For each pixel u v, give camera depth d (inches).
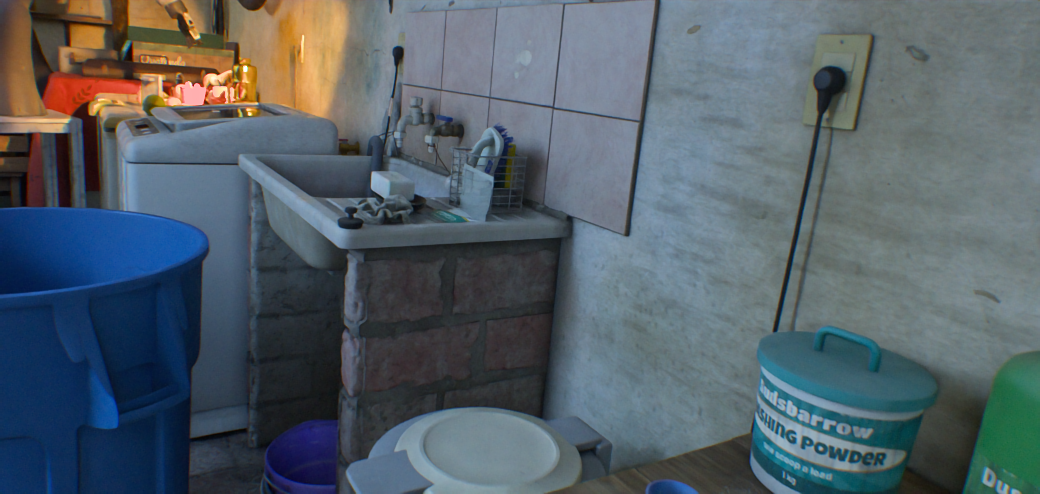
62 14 168.86
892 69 32.69
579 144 52.65
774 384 28.47
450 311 51.80
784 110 37.78
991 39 29.11
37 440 42.38
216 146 74.13
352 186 78.12
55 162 118.63
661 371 46.76
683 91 44.01
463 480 36.33
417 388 51.88
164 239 59.86
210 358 79.28
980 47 29.48
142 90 99.08
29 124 103.40
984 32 29.32
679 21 44.05
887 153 33.07
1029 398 23.16
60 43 170.64
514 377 56.65
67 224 60.08
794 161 37.39
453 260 50.87
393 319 49.25
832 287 35.80
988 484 24.44
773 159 38.52
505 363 55.60
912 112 32.00
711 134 42.21
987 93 29.33
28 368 41.03
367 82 91.49
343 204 55.06
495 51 62.55
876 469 26.84
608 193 50.00
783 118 37.86
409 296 49.51
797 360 28.39
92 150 131.18
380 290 48.18
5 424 41.18
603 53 49.83
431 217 52.35
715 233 42.27
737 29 40.23
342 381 51.15
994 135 29.17
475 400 54.80
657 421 47.30
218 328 78.94
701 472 30.19
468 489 35.83
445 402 53.38
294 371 81.50
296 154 78.83
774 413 28.52
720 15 41.24
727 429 42.12
